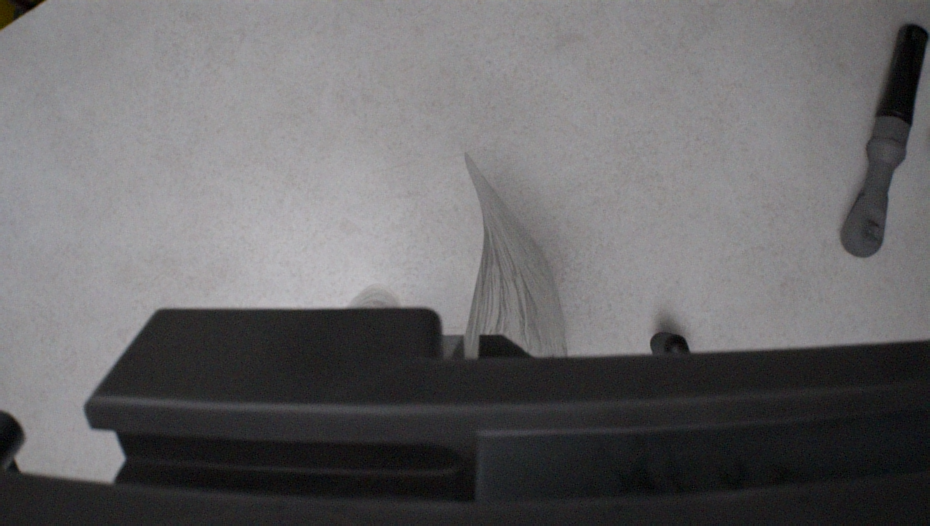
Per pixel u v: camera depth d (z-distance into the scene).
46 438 0.568
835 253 0.593
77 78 0.591
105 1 0.596
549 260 0.588
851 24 0.609
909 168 0.600
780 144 0.599
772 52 0.605
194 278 0.581
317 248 0.585
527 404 0.053
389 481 0.059
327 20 0.598
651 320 0.586
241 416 0.054
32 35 0.593
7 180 0.583
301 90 0.593
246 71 0.594
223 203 0.586
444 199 0.589
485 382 0.056
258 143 0.590
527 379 0.056
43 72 0.590
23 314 0.575
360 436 0.054
